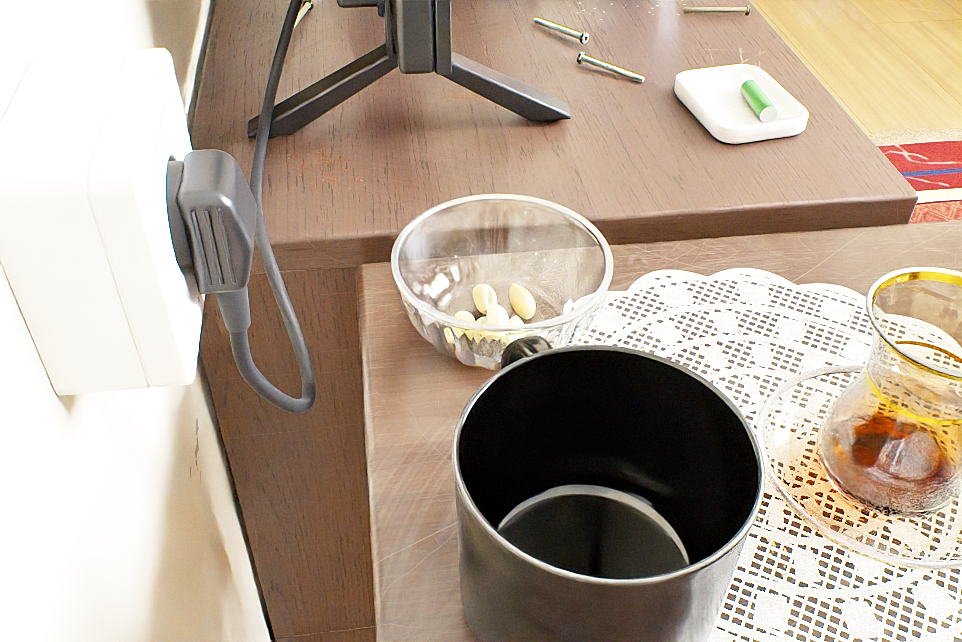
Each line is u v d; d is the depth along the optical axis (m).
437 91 0.584
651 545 0.335
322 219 0.479
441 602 0.325
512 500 0.345
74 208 0.253
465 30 0.652
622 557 0.331
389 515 0.352
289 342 0.524
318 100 0.522
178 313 0.292
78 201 0.252
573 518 0.343
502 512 0.342
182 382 0.302
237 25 0.653
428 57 0.481
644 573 0.326
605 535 0.338
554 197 0.497
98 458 0.336
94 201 0.253
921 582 0.331
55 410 0.296
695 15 0.676
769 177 0.515
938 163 1.368
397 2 0.461
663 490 0.339
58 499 0.293
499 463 0.326
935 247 0.485
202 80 0.592
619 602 0.251
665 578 0.245
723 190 0.504
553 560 0.330
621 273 0.465
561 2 0.691
